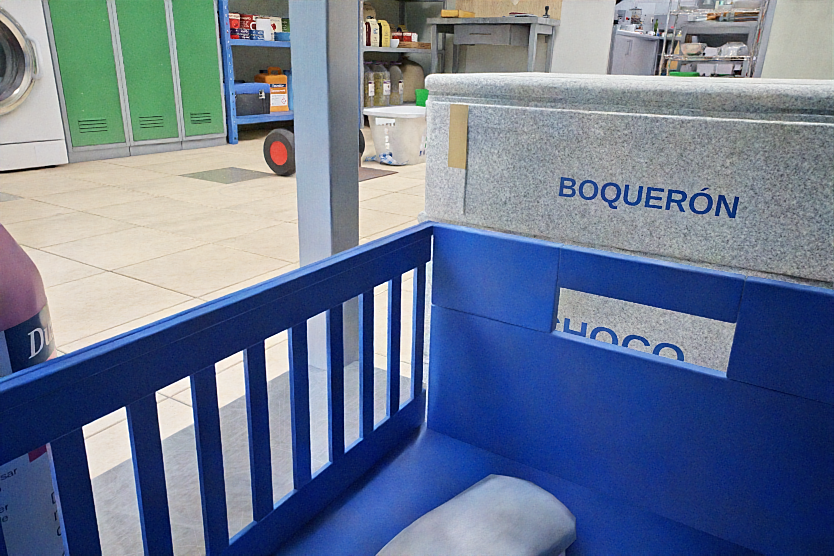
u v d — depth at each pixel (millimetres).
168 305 1307
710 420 363
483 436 452
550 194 657
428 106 708
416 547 331
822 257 548
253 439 325
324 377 573
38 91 2612
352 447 408
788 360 334
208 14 3304
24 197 2200
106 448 837
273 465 450
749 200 564
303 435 361
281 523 359
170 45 3152
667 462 384
